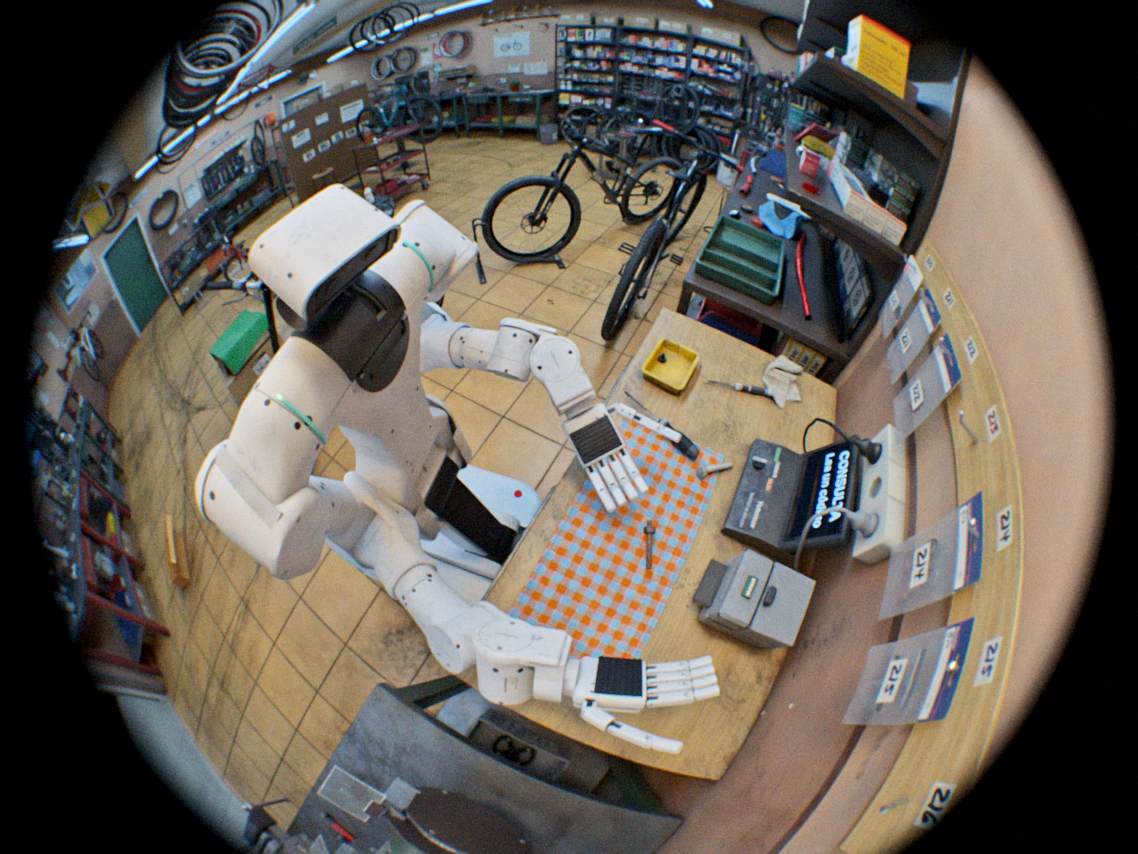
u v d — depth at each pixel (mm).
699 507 686
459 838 193
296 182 3358
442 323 720
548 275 2509
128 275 1835
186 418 1808
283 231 219
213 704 730
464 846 177
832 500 531
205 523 1399
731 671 510
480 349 640
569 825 336
